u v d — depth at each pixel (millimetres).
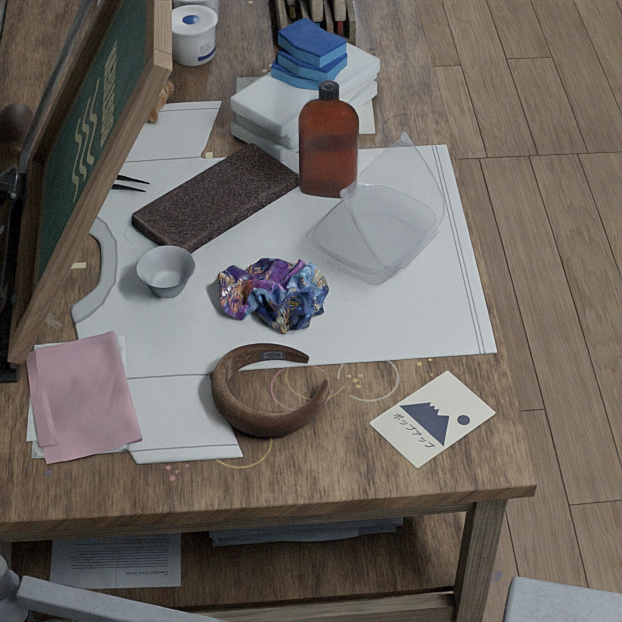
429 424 1787
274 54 2375
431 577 2034
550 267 3119
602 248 3162
